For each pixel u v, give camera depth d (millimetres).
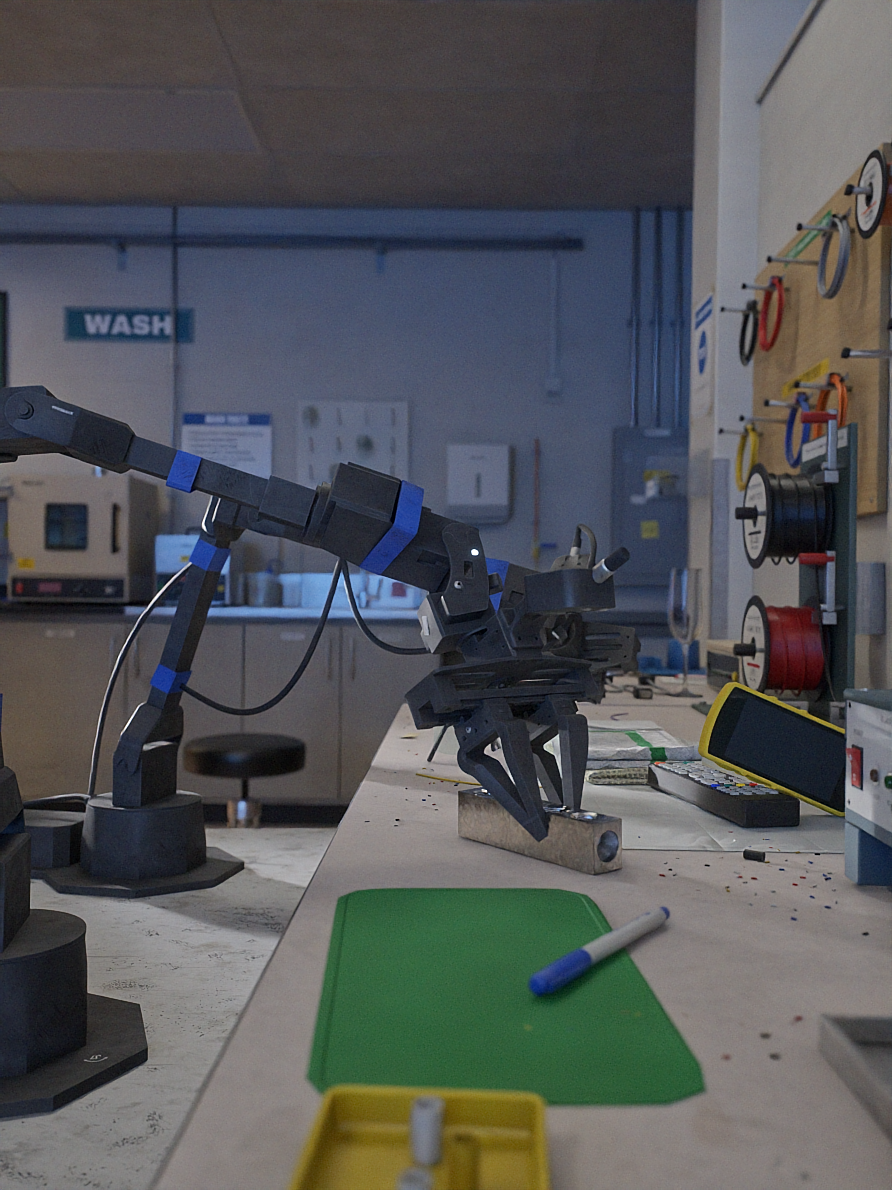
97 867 1241
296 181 5055
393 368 5388
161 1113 708
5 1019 739
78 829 1304
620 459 5264
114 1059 766
